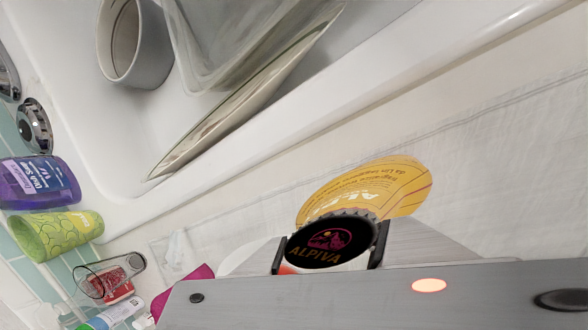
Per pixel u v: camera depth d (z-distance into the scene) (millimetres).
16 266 398
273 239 100
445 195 162
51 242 321
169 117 345
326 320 56
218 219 278
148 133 368
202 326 77
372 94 144
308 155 191
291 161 201
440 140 148
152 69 286
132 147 363
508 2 105
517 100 126
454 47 120
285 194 219
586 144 123
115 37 280
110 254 475
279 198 225
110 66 295
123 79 282
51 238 318
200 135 309
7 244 384
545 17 108
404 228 72
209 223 286
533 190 141
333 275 59
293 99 165
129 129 354
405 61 130
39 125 311
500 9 107
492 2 107
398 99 148
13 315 413
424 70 130
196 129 317
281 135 182
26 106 300
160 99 335
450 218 169
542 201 142
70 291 474
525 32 113
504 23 109
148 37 251
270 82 170
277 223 241
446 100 138
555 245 150
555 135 126
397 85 138
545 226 147
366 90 144
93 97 312
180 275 389
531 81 120
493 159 142
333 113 159
